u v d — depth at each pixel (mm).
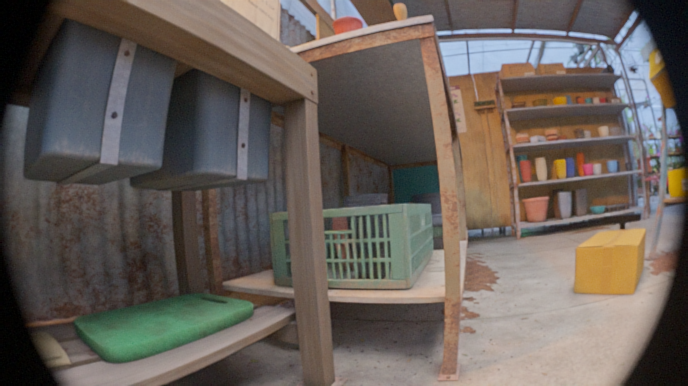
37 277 440
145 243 830
